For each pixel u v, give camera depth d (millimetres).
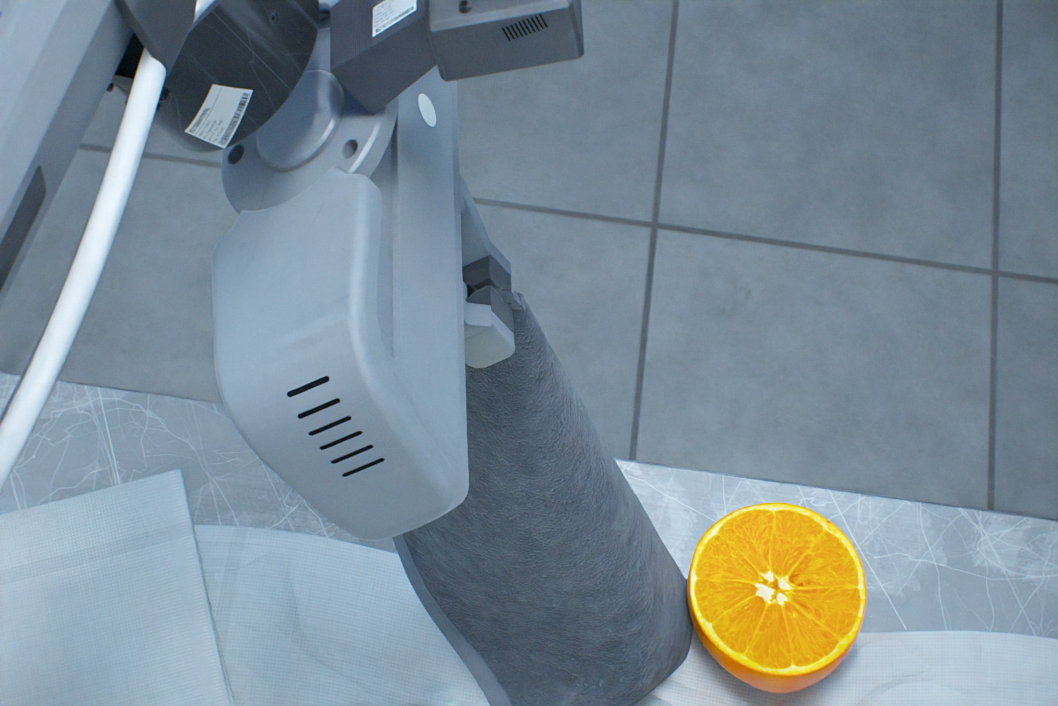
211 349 2070
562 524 897
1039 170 2194
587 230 2142
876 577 1016
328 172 721
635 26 2246
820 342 2101
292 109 751
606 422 2056
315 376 695
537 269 2121
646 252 2135
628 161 2177
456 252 776
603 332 2096
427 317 745
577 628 941
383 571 1006
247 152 758
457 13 691
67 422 1031
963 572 1019
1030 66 2247
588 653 952
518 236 2136
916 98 2224
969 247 2153
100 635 984
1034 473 2053
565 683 967
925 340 2107
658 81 2219
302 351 697
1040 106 2226
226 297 721
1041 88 2236
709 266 2131
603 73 2220
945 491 2041
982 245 2154
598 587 924
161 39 603
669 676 990
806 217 2159
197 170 2152
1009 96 2230
